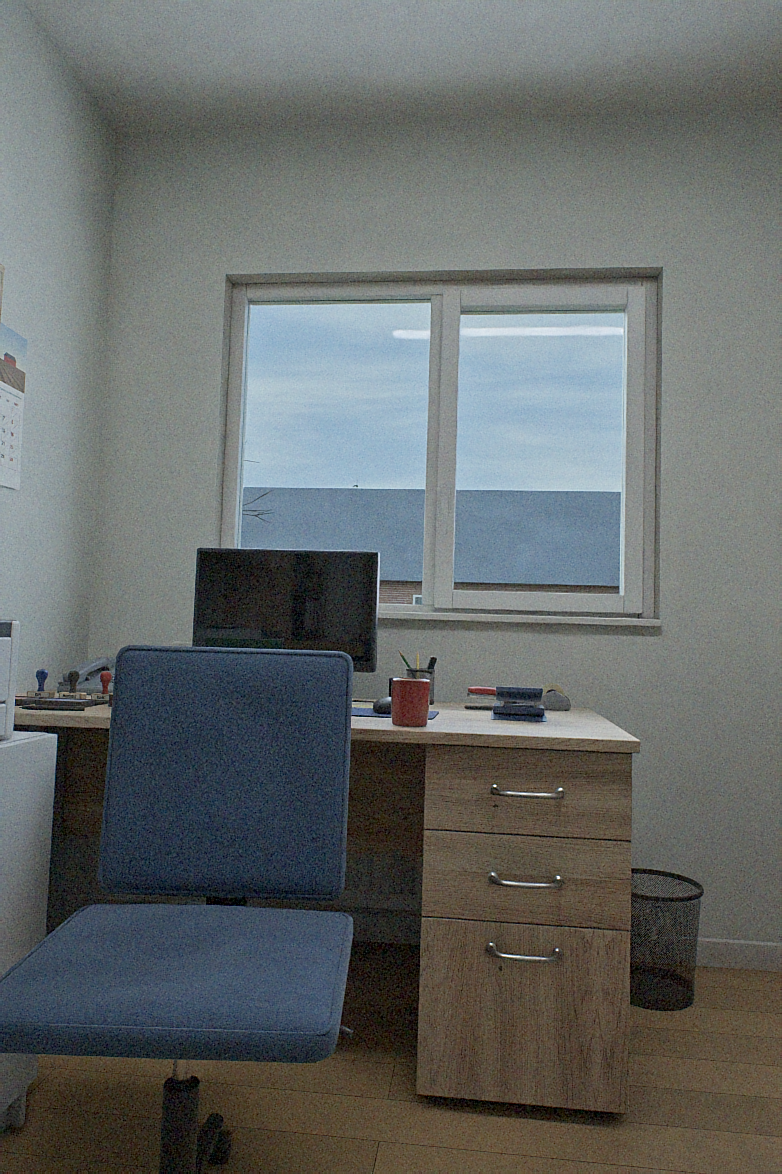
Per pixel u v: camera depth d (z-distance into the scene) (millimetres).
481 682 2467
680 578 2426
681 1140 1509
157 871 1383
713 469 2439
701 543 2427
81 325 2515
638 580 2486
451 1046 1578
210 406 2623
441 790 1615
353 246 2610
